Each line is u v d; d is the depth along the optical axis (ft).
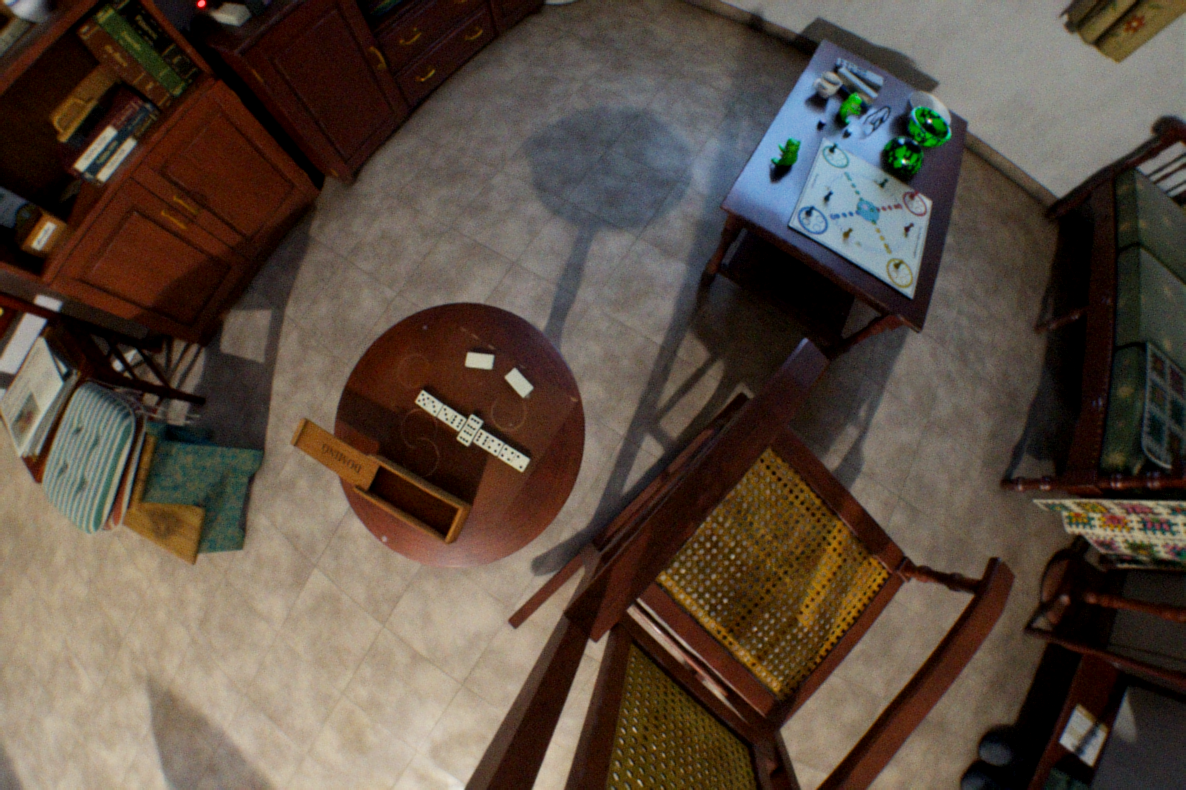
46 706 3.094
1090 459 2.778
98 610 3.456
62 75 2.101
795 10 4.875
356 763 3.193
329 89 3.546
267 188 3.929
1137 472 2.393
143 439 2.491
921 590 3.557
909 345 4.187
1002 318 4.272
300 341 4.265
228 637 3.470
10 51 1.555
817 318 3.739
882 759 1.434
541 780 3.198
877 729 1.499
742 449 1.818
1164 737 2.116
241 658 3.420
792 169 3.035
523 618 3.283
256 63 2.729
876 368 4.126
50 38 1.593
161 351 4.278
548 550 3.753
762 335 4.218
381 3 3.681
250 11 2.634
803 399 1.865
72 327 2.917
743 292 4.332
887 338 4.207
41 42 1.563
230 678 3.357
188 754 3.097
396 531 2.051
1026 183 4.718
